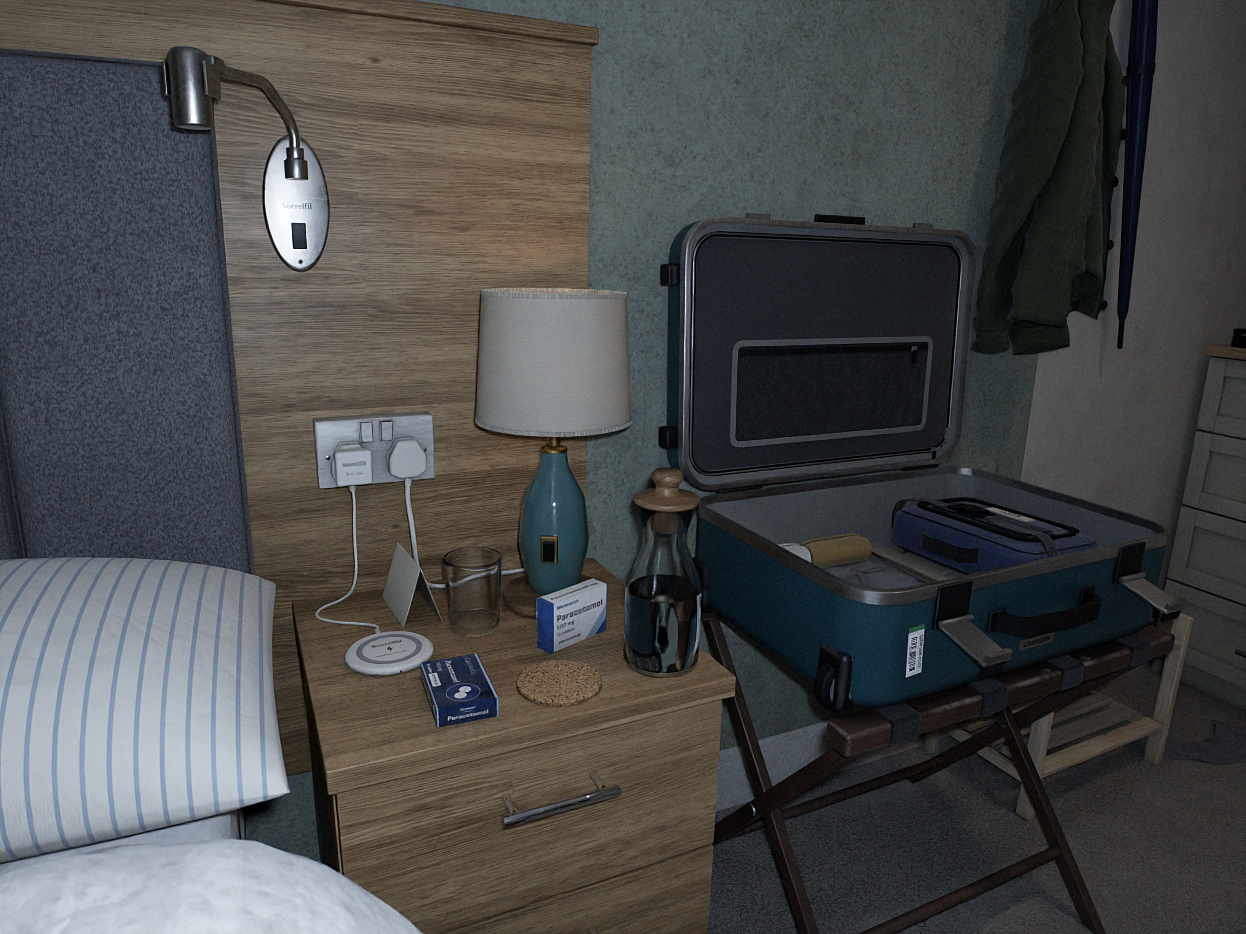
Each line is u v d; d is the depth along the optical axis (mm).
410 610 1042
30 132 790
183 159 855
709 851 959
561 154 1079
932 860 1401
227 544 964
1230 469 1853
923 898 1315
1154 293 1763
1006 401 1629
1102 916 1278
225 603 739
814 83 1264
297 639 993
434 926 813
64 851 572
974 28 1377
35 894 345
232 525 964
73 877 357
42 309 831
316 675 875
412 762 746
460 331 1076
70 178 814
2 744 520
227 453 943
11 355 829
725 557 1125
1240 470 1833
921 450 1439
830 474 1336
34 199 803
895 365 1364
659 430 1229
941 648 937
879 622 893
